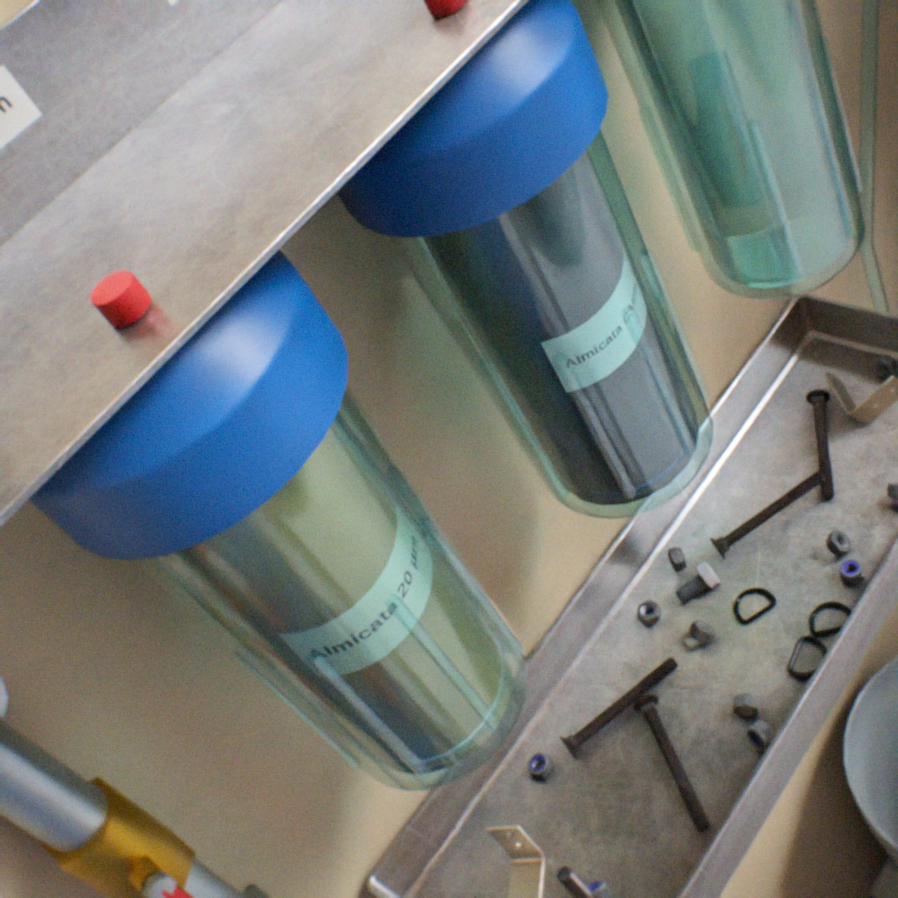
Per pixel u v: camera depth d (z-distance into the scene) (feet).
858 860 4.840
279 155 1.569
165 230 1.547
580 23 1.771
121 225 1.604
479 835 2.747
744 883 4.098
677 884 2.500
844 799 4.571
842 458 3.082
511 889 2.621
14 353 1.478
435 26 1.654
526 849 2.628
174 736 2.163
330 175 1.481
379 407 2.330
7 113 1.665
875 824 3.924
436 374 2.421
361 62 1.665
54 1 1.676
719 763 2.646
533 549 2.793
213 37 1.867
